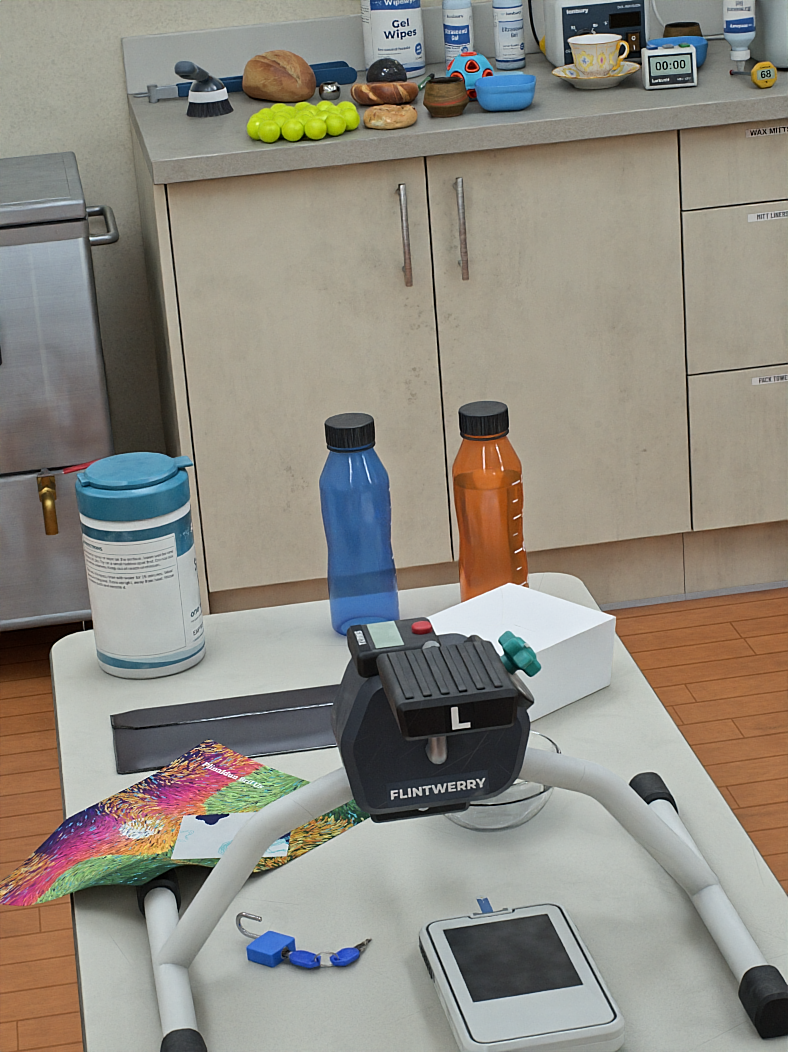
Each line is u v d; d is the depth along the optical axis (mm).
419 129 4041
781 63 4265
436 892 2000
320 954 1890
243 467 4199
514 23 4446
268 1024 1832
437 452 4245
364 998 1856
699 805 2107
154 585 2408
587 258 4174
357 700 1801
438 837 2088
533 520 4313
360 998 1857
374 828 2111
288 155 3997
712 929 1873
